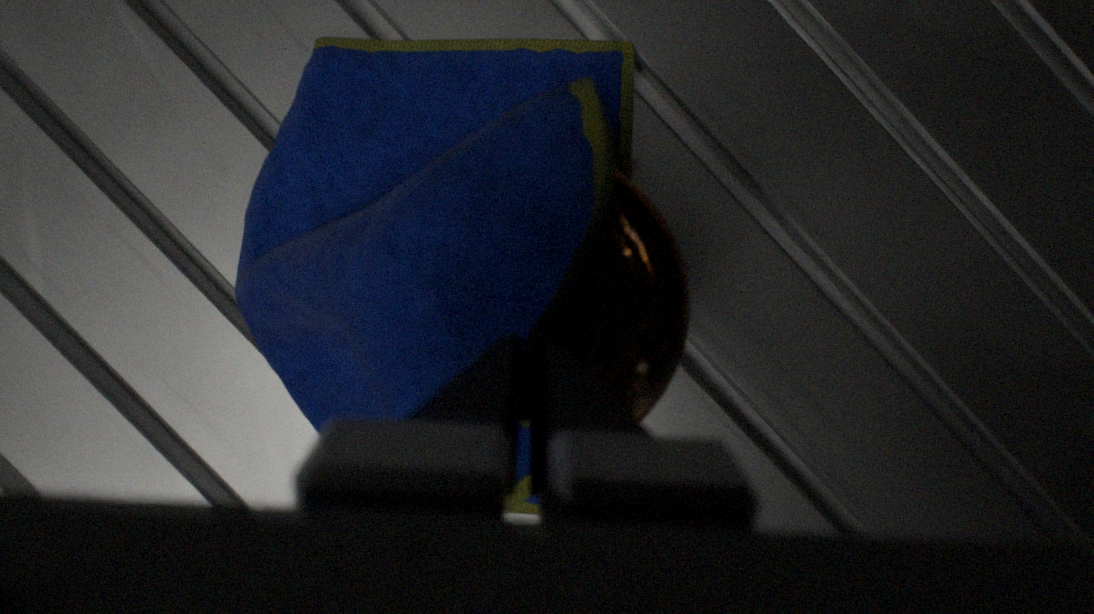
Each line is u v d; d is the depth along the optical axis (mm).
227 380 243
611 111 231
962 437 251
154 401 244
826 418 239
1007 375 237
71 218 239
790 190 234
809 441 240
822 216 234
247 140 236
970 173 232
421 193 141
